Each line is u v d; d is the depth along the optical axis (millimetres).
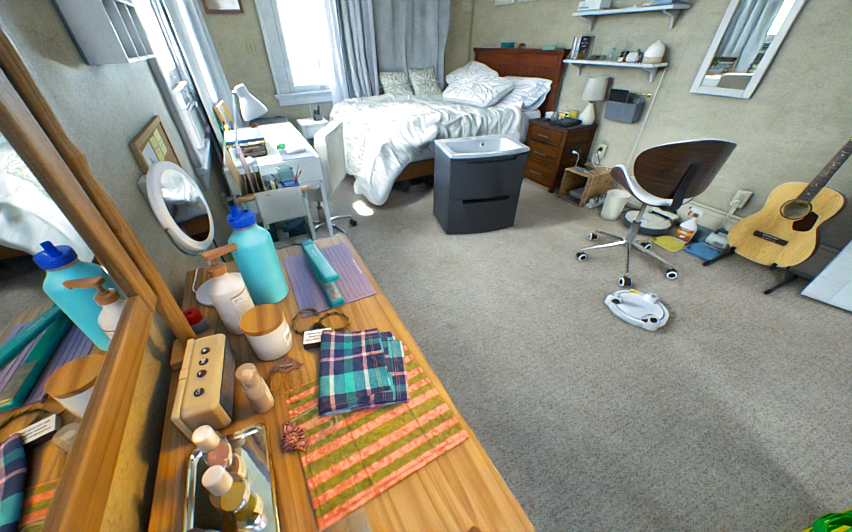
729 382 1472
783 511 1078
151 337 648
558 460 1226
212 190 1903
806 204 1848
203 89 2042
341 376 594
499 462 1226
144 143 931
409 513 431
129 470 466
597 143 3057
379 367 607
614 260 2269
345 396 557
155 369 625
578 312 1863
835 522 542
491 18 3798
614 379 1501
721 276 2091
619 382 1488
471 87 3374
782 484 1141
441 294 2026
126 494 445
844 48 1696
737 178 2223
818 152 1871
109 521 402
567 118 3038
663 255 2301
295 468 481
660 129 2557
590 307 1894
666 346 1647
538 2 3199
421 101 3575
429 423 526
